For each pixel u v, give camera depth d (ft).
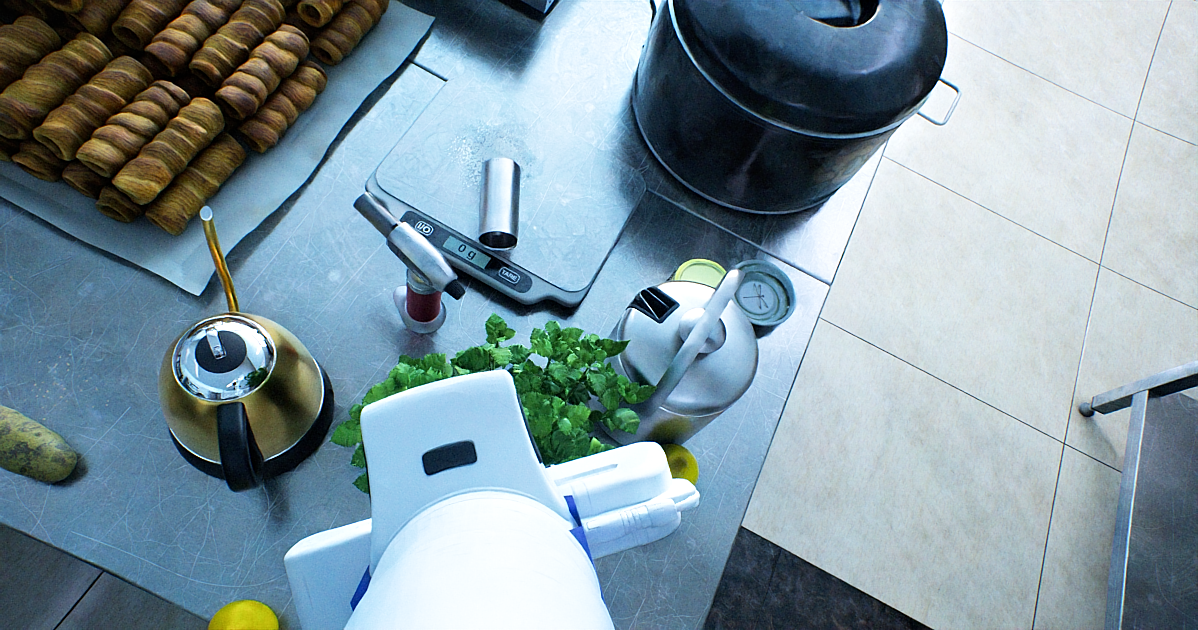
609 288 3.205
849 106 2.880
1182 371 6.091
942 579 6.021
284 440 2.472
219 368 2.205
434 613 0.621
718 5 2.901
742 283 3.318
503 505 0.927
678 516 1.255
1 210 2.811
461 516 0.903
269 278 2.913
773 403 3.153
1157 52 9.017
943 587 5.998
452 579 0.675
